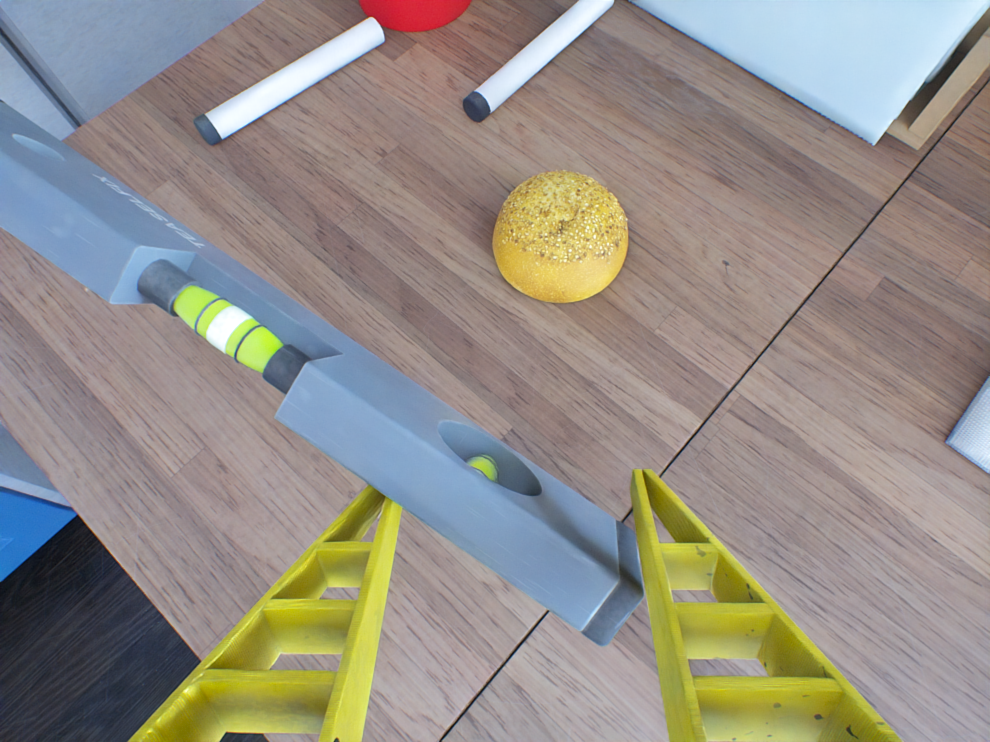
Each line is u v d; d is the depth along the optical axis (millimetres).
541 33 403
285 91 393
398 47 420
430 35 424
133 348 341
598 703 275
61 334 345
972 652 281
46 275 359
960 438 311
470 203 373
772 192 373
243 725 120
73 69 1208
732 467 313
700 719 102
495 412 325
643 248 360
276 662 283
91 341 343
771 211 368
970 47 352
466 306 348
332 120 398
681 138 389
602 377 331
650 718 273
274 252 362
